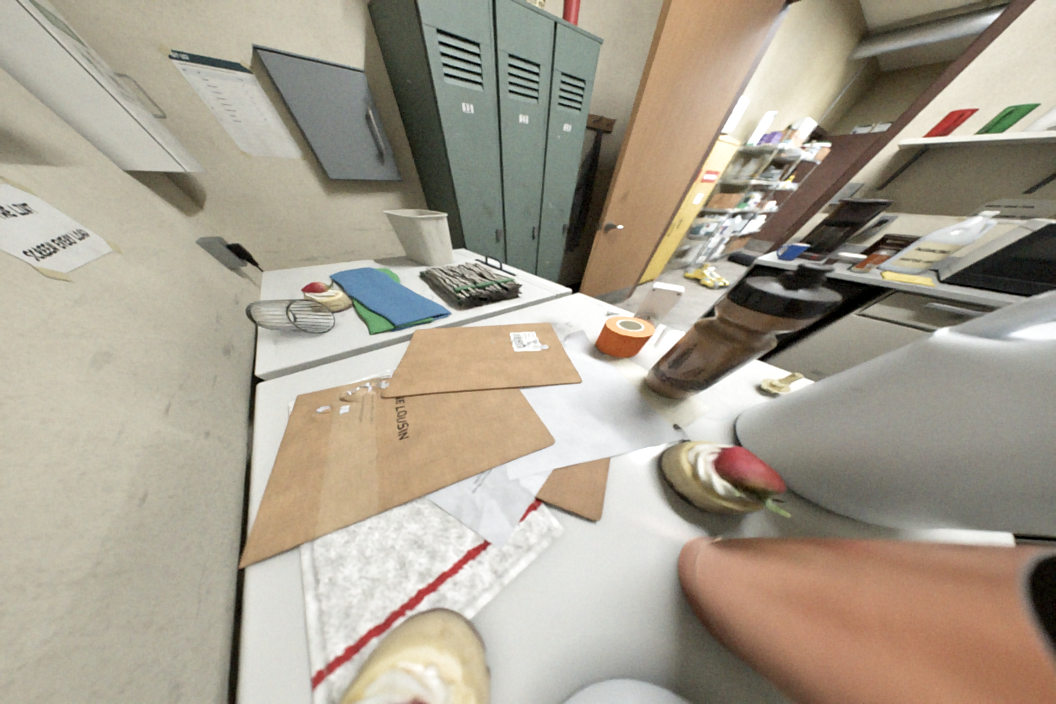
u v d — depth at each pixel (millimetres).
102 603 177
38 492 184
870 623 71
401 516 184
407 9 705
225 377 441
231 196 959
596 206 2127
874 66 3063
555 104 1044
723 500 174
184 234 672
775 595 98
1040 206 933
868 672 68
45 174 389
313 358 348
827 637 78
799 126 2878
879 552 83
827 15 2005
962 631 57
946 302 949
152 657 180
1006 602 55
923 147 953
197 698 185
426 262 725
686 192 1826
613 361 360
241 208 996
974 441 119
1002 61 852
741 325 187
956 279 949
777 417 214
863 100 3483
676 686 127
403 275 660
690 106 1220
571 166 1305
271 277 620
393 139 1098
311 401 271
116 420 256
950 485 131
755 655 105
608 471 217
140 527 219
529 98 981
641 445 242
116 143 579
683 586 157
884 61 3023
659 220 1834
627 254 1954
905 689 61
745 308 178
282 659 130
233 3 703
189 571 228
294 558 165
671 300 374
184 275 541
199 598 222
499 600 151
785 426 203
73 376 249
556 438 241
